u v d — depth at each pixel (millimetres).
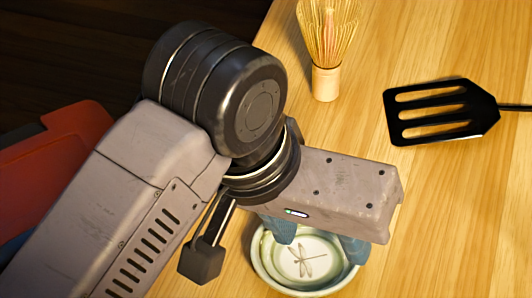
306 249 797
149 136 540
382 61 987
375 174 621
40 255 527
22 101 2210
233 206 633
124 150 539
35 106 2198
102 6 2472
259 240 790
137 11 2458
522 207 842
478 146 897
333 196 620
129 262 534
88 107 1462
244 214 837
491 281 784
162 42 561
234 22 2425
